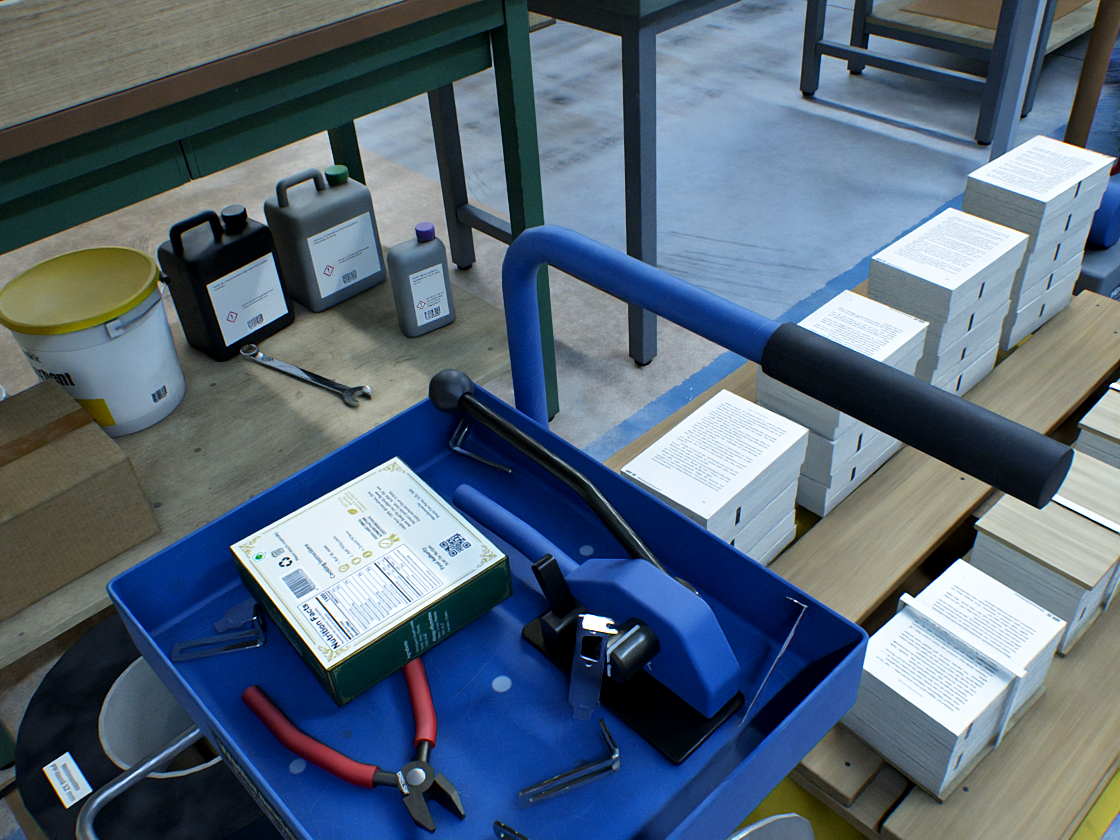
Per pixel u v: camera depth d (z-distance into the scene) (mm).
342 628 590
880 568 1397
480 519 689
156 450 1755
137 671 1257
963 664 1115
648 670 599
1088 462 1341
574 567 642
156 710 1305
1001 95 2852
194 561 658
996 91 2835
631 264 601
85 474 1469
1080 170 1656
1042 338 1792
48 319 1634
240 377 1912
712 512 1215
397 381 1870
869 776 1155
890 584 1374
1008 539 1243
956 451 469
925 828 1101
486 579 623
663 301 580
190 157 1336
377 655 589
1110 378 1801
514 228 1798
